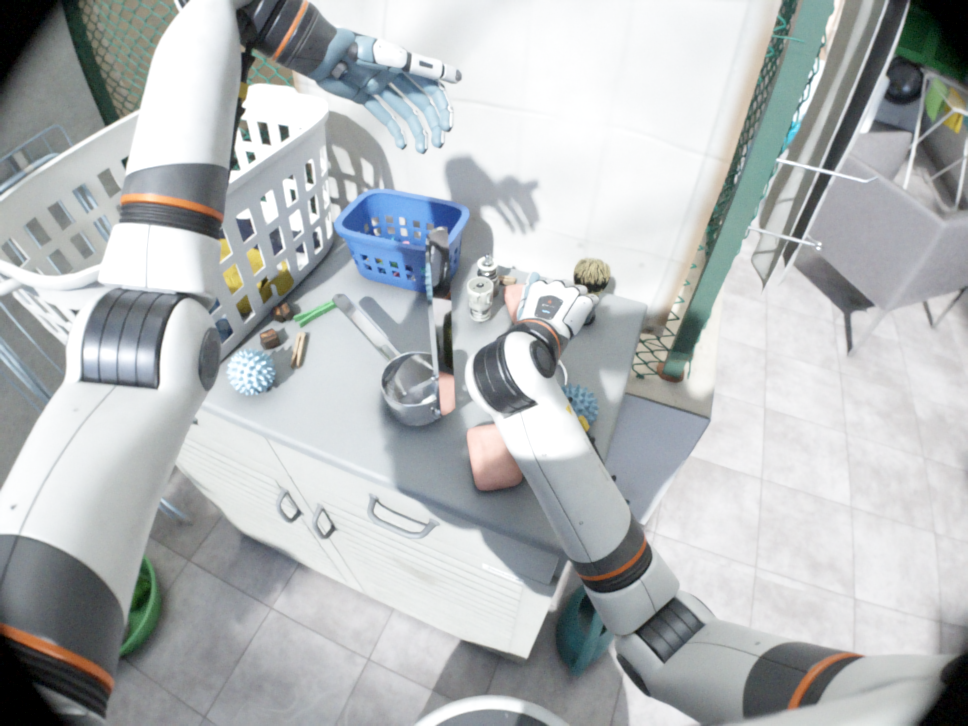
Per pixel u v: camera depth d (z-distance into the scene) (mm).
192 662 1255
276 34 377
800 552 1491
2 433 1065
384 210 917
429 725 983
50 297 535
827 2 539
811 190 797
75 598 198
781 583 1427
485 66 769
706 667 342
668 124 720
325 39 402
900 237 1686
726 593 1413
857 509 1586
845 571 1443
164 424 292
